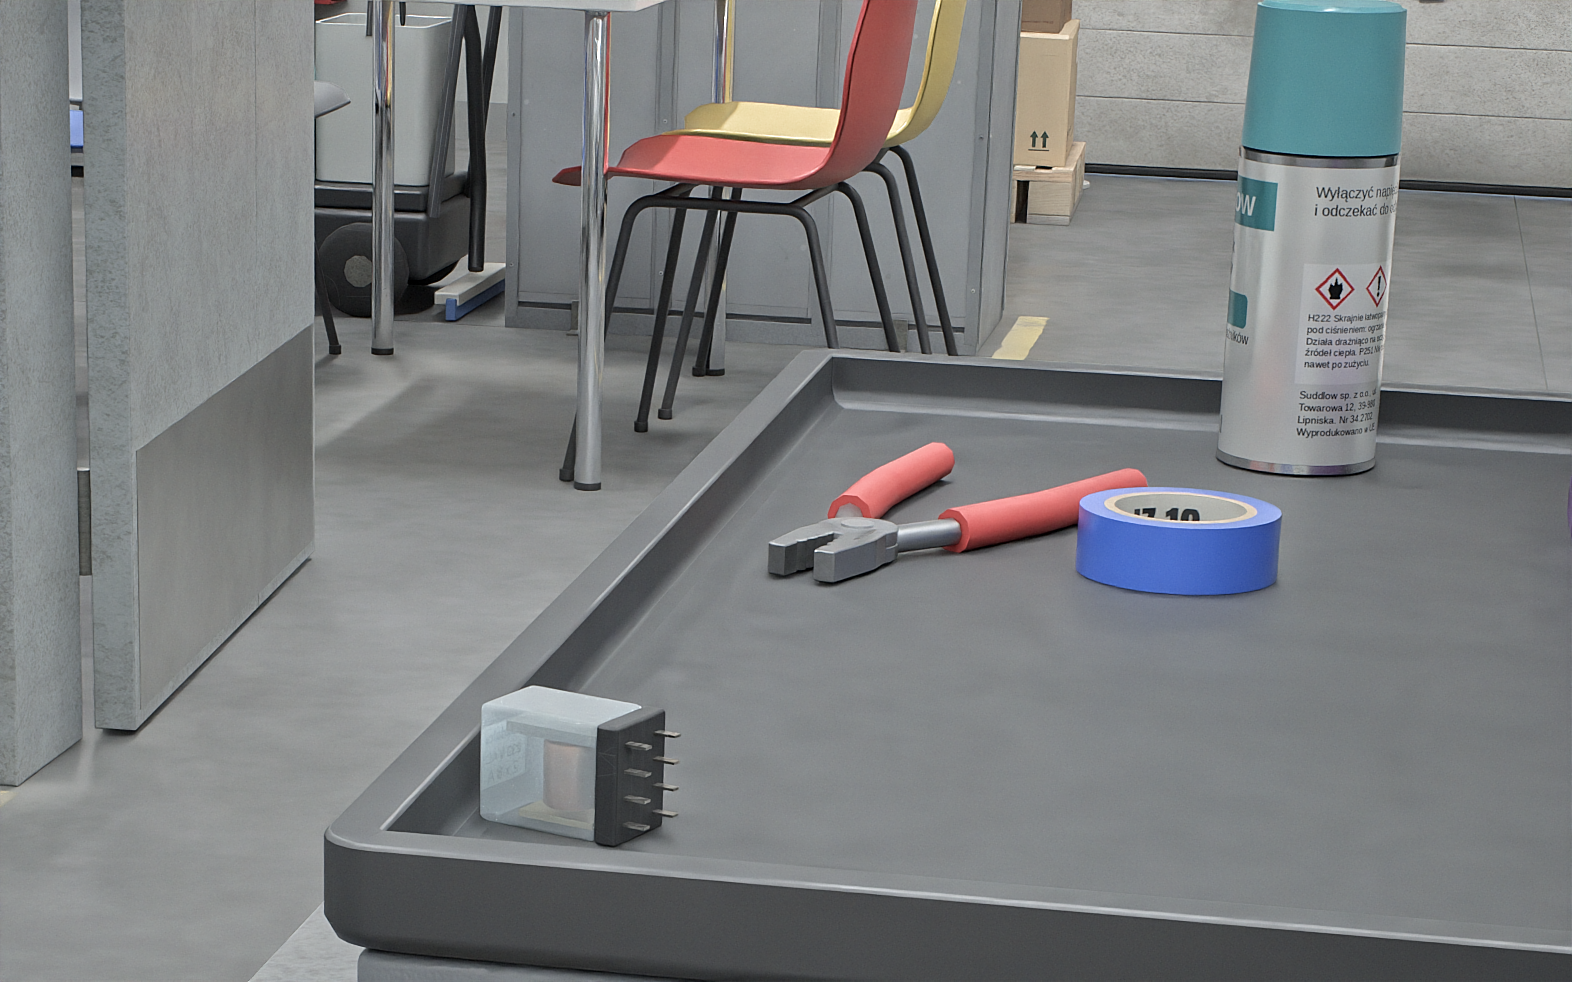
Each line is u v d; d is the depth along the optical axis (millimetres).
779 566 1059
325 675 4568
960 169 6855
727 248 6545
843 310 6974
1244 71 9525
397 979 756
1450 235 8771
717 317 6628
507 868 740
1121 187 9463
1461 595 1067
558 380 6571
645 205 5633
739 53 6867
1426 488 1213
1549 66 9382
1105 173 9670
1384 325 1225
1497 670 984
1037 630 1011
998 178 7075
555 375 6618
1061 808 848
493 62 7335
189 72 4311
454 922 746
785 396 1237
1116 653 989
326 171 7187
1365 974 713
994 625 1015
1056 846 820
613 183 6983
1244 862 813
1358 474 1232
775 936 734
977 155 6837
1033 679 960
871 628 1007
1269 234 1207
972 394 1315
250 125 4633
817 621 1013
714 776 865
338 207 7155
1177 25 9522
